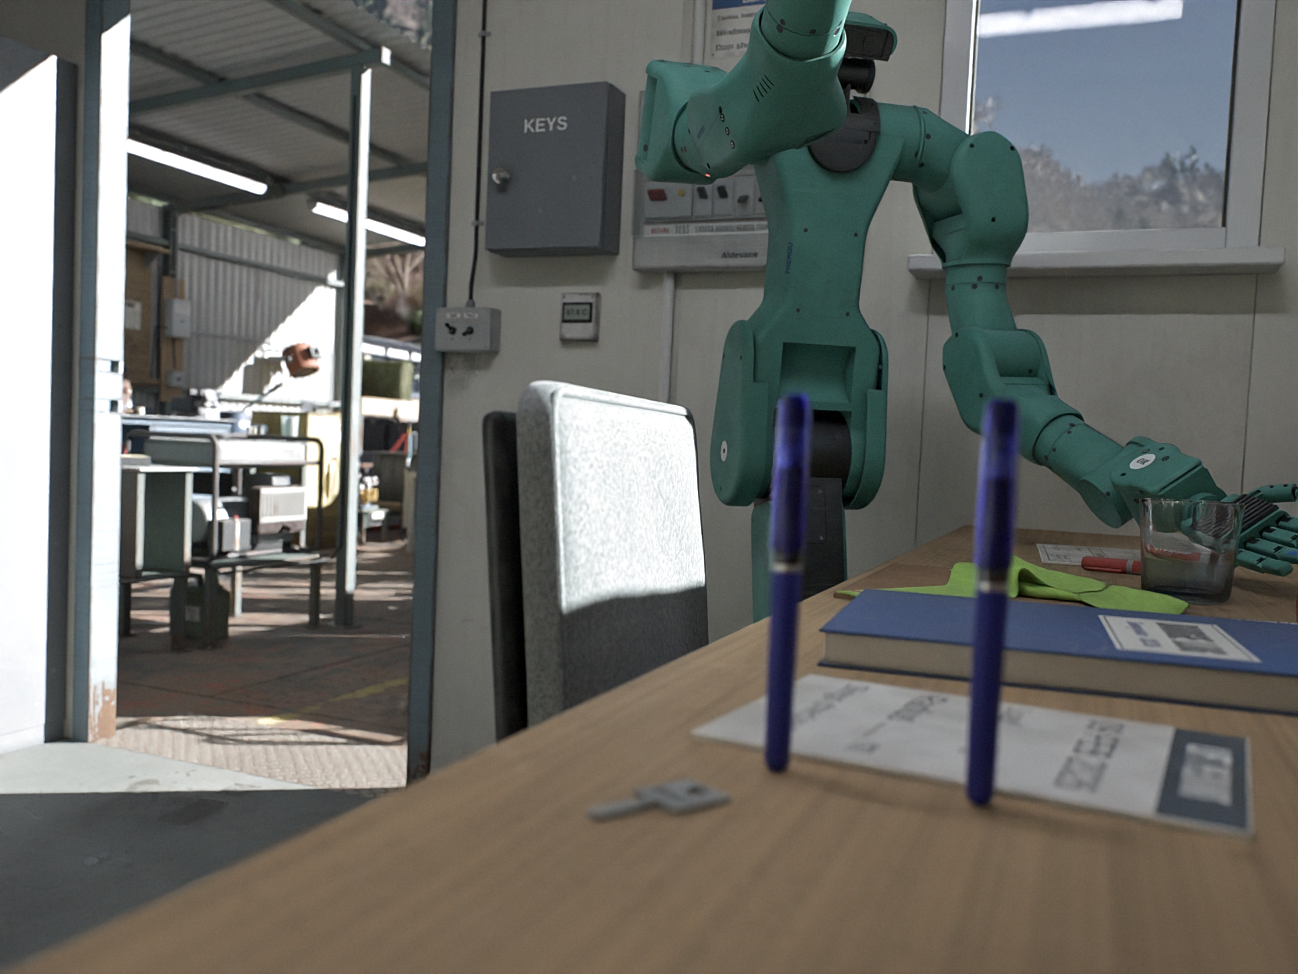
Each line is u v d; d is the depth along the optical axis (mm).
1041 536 1808
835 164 1474
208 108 5466
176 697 3466
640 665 804
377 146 6171
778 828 361
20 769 2661
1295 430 1831
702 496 2234
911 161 1518
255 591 5755
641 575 813
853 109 1548
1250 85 1835
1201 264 1792
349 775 2726
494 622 693
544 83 2343
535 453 665
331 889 298
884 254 2080
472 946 268
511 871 315
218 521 4308
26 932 1823
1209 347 1876
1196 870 340
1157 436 1911
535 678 671
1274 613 962
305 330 8378
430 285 2457
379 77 5148
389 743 3059
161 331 7023
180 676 3756
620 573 749
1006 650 605
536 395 669
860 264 1518
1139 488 1253
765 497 1572
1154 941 288
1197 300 1881
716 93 1116
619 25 2273
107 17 2823
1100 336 1941
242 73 5060
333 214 7184
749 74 1072
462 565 2455
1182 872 338
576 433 691
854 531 2117
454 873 312
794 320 1509
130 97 5321
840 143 1470
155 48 4749
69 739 2927
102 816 2371
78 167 2865
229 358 7680
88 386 2863
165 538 4170
